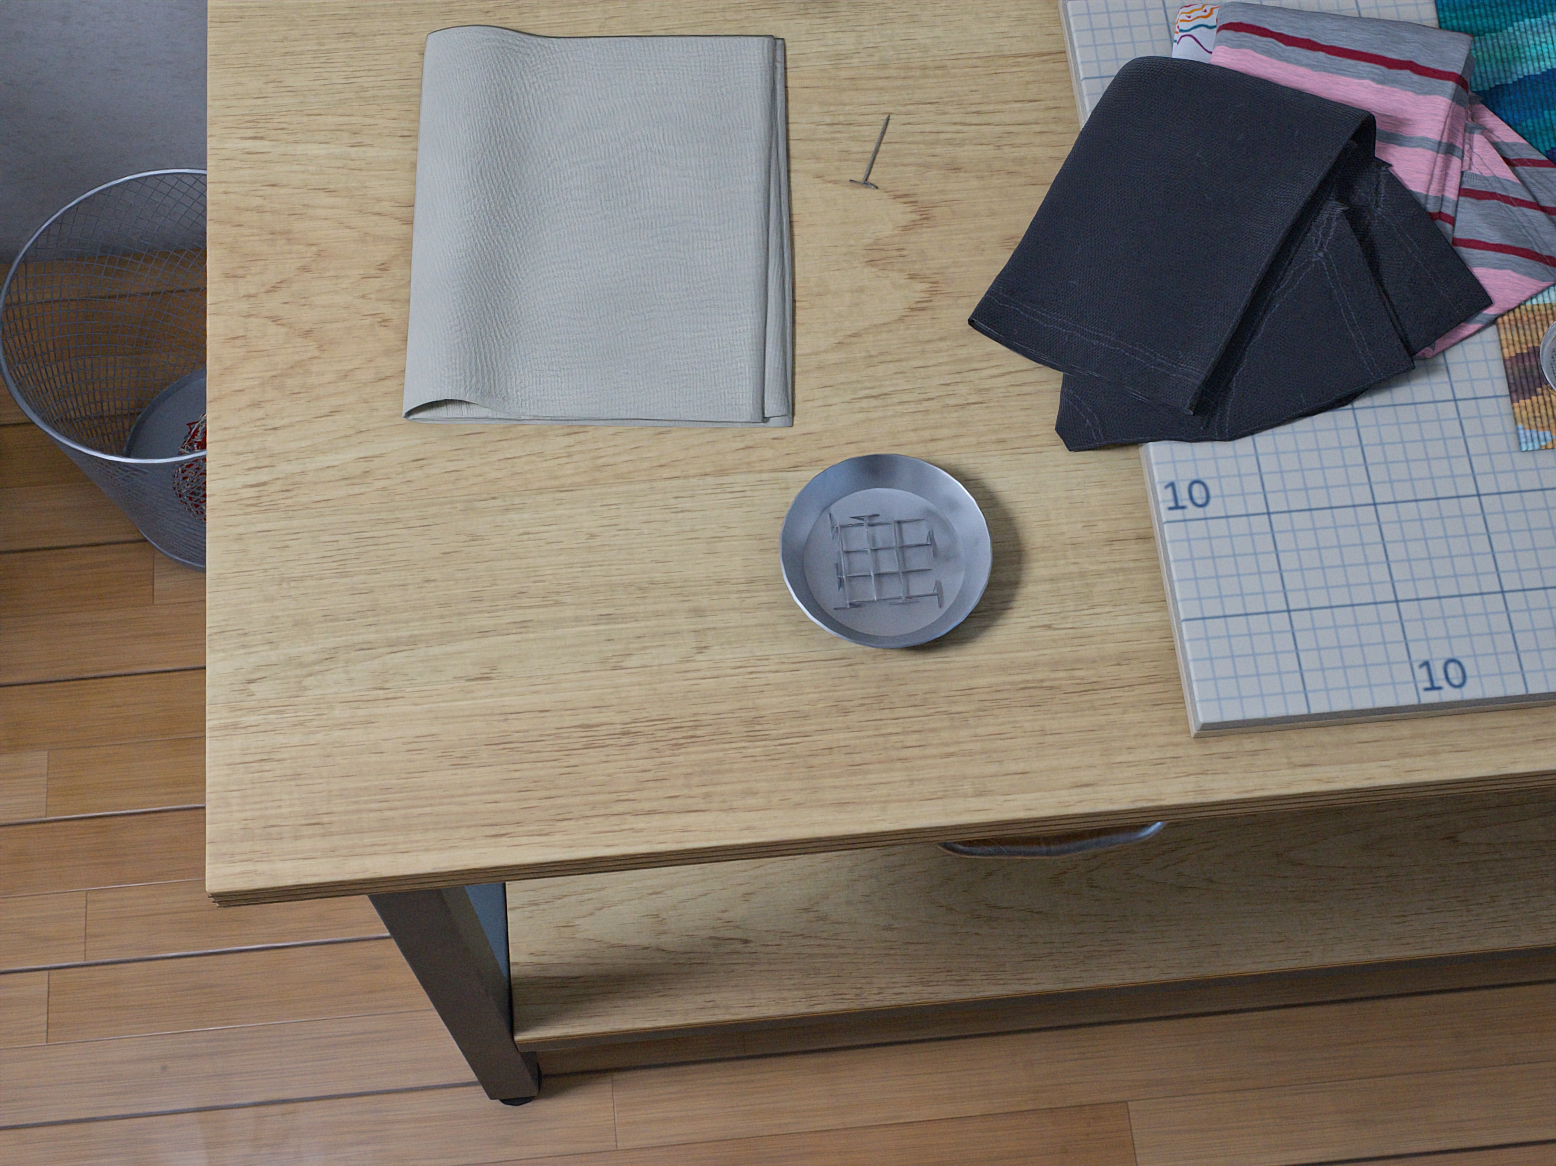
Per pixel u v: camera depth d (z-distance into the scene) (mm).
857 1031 1828
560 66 1164
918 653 1037
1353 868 1616
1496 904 1606
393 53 1171
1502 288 1080
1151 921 1601
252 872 996
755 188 1132
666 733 1022
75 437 1899
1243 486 1047
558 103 1154
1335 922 1601
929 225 1129
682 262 1115
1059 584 1051
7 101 1888
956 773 1014
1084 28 1151
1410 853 1621
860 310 1110
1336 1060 1818
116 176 2003
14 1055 1820
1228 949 1593
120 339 2083
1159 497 1046
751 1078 1813
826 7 1183
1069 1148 1791
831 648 1038
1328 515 1041
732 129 1146
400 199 1136
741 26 1178
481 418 1083
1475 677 1009
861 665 1035
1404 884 1612
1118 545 1059
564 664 1035
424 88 1152
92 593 1982
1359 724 1024
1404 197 1087
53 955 1853
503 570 1054
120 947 1856
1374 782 1013
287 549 1058
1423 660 1013
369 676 1033
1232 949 1593
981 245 1125
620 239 1121
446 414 1080
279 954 1853
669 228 1123
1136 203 1089
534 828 1004
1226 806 1020
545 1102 1805
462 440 1081
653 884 1612
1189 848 1622
